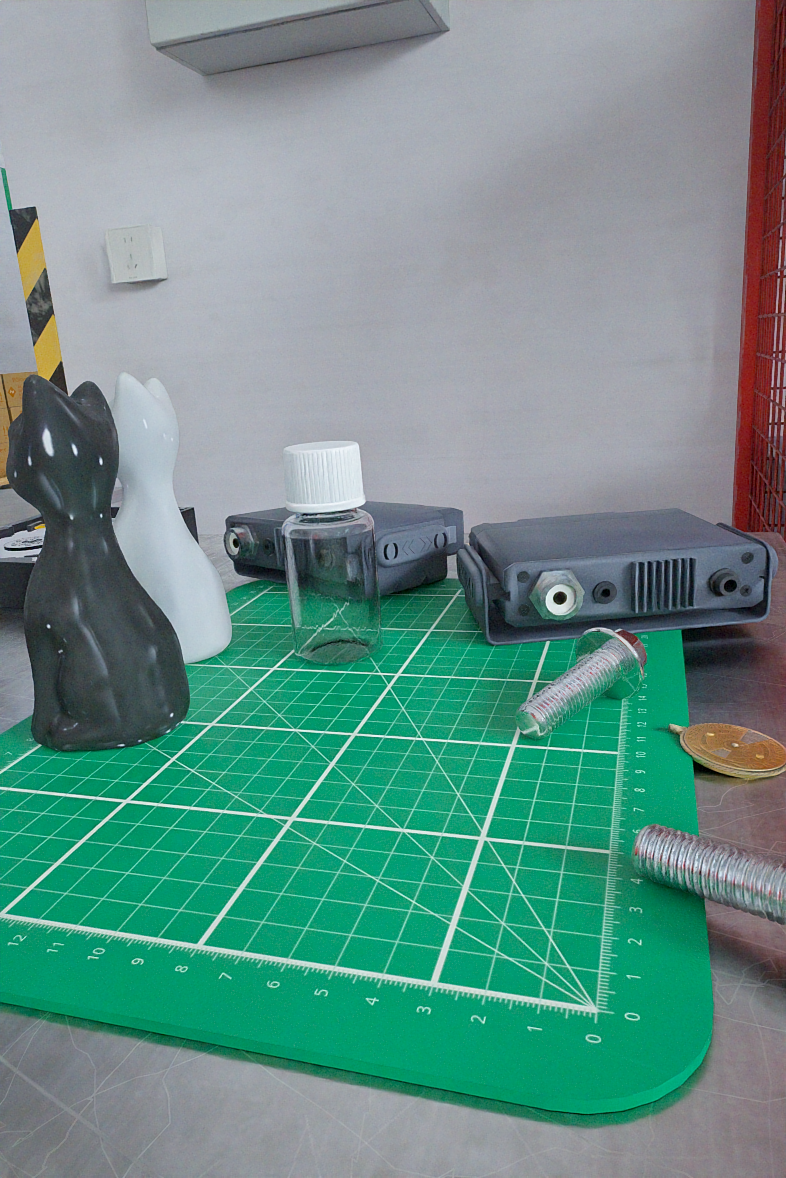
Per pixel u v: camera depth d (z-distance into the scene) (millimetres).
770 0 1063
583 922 174
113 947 177
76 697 261
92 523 258
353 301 1375
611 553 321
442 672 311
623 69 1173
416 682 304
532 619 323
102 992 165
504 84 1221
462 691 293
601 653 271
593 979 159
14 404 5219
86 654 258
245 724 280
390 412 1410
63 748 265
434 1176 127
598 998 154
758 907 164
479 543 370
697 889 173
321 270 1375
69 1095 145
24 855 213
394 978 163
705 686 289
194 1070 149
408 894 187
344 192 1329
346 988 161
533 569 318
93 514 258
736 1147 128
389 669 318
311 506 308
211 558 527
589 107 1198
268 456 1498
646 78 1168
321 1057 147
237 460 1518
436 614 378
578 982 158
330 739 264
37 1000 165
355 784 236
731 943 169
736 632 337
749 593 326
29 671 352
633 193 1213
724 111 1153
